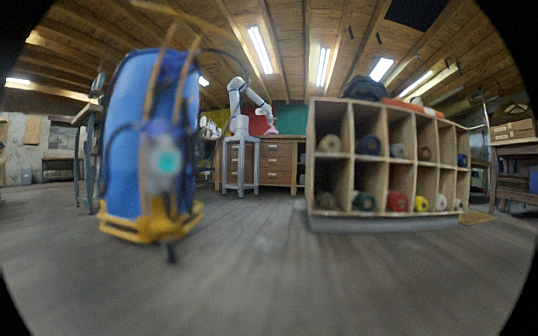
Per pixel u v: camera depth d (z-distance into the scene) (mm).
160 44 2026
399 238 661
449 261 336
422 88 2533
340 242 706
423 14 2100
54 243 290
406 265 420
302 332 247
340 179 957
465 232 499
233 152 2354
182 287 368
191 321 256
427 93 2721
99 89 677
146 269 408
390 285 344
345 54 2459
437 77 1847
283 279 451
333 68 2833
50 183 2045
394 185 884
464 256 312
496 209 653
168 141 396
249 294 378
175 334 207
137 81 468
